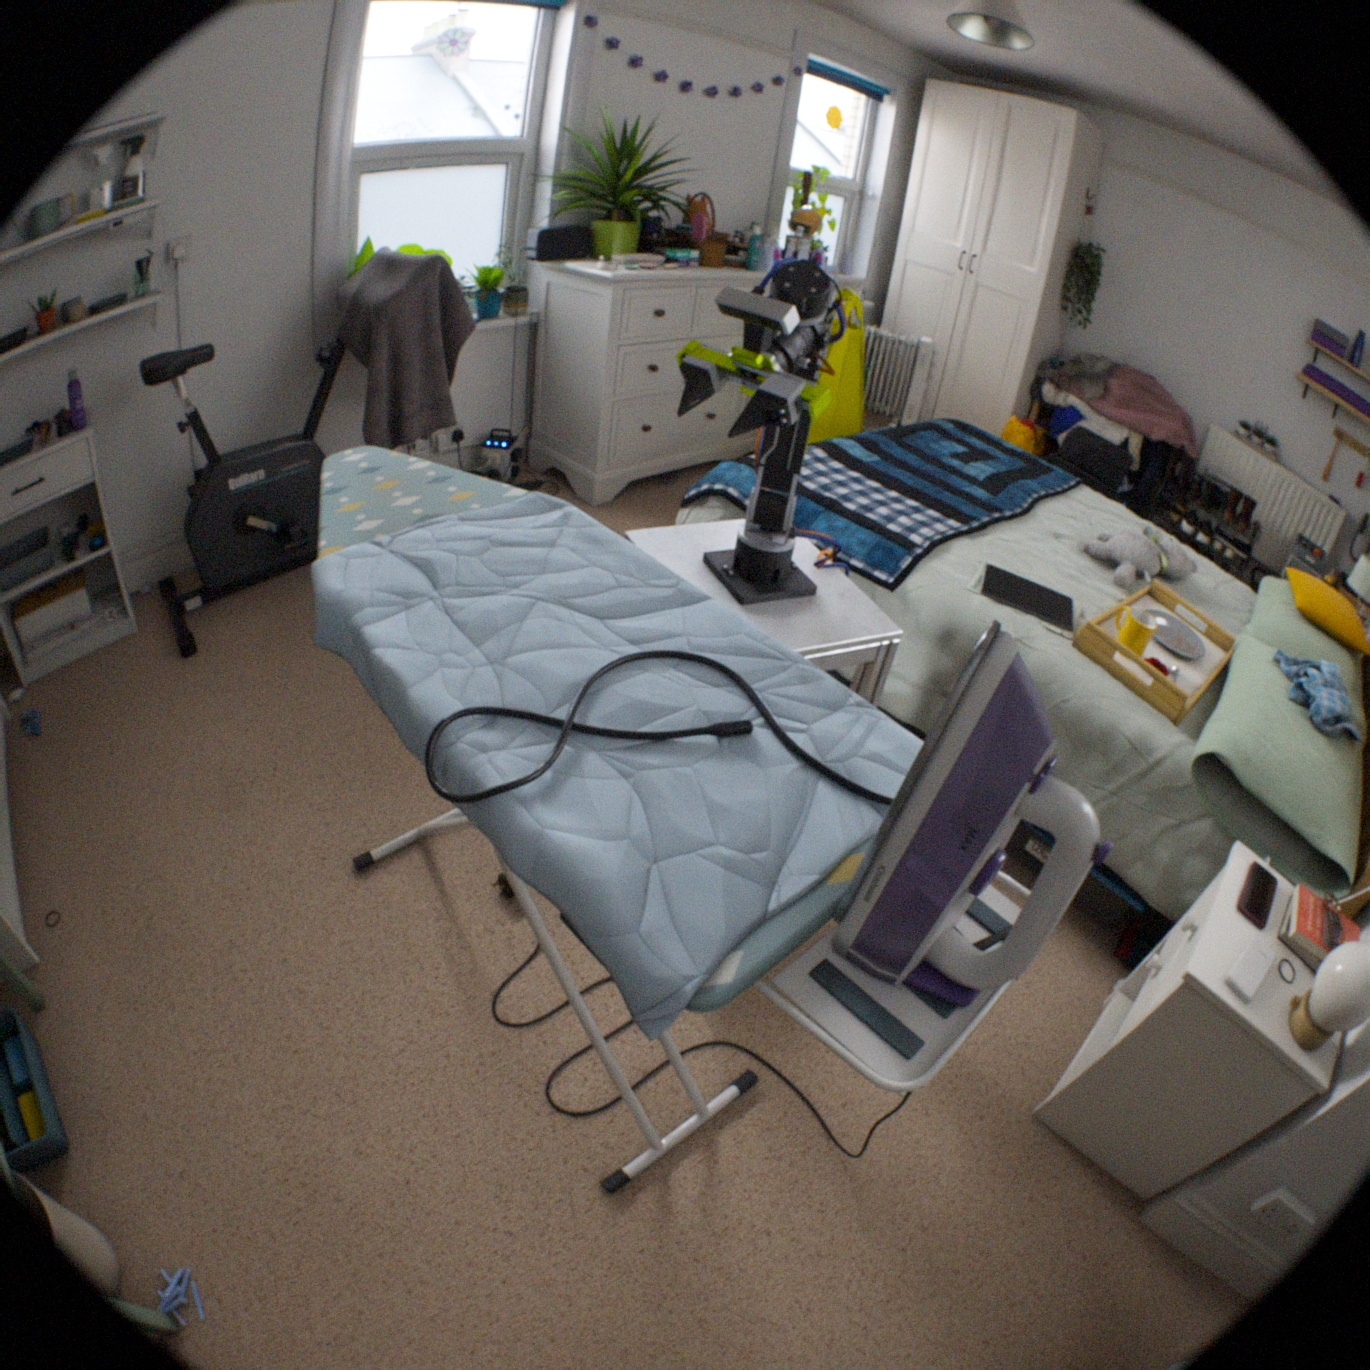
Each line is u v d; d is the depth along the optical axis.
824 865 0.629
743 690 0.795
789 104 2.909
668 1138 1.189
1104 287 3.543
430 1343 0.824
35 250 1.174
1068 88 2.763
